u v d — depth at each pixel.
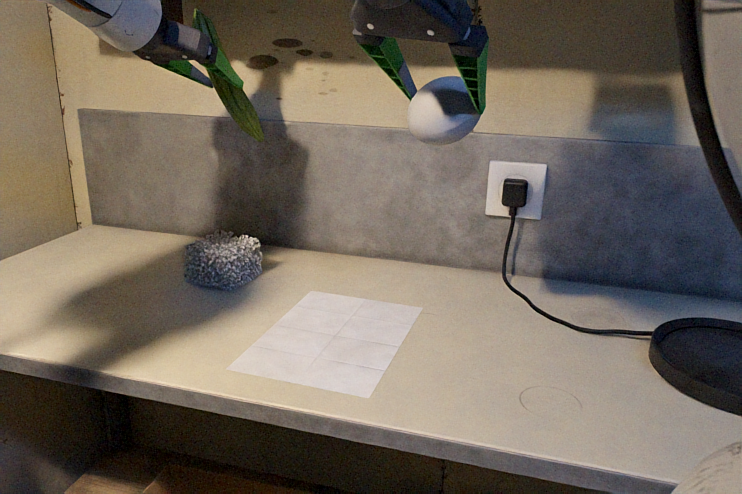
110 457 1.256
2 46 1.001
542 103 0.895
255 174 1.044
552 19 0.858
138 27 0.651
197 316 0.802
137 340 0.735
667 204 0.872
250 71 1.008
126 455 1.263
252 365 0.684
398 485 1.178
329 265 0.992
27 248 1.095
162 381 0.650
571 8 0.847
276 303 0.846
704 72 0.825
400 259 1.015
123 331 0.757
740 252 0.864
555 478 0.547
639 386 0.661
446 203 0.964
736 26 0.104
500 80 0.902
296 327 0.776
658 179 0.866
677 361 0.676
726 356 0.688
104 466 1.230
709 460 0.204
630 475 0.527
